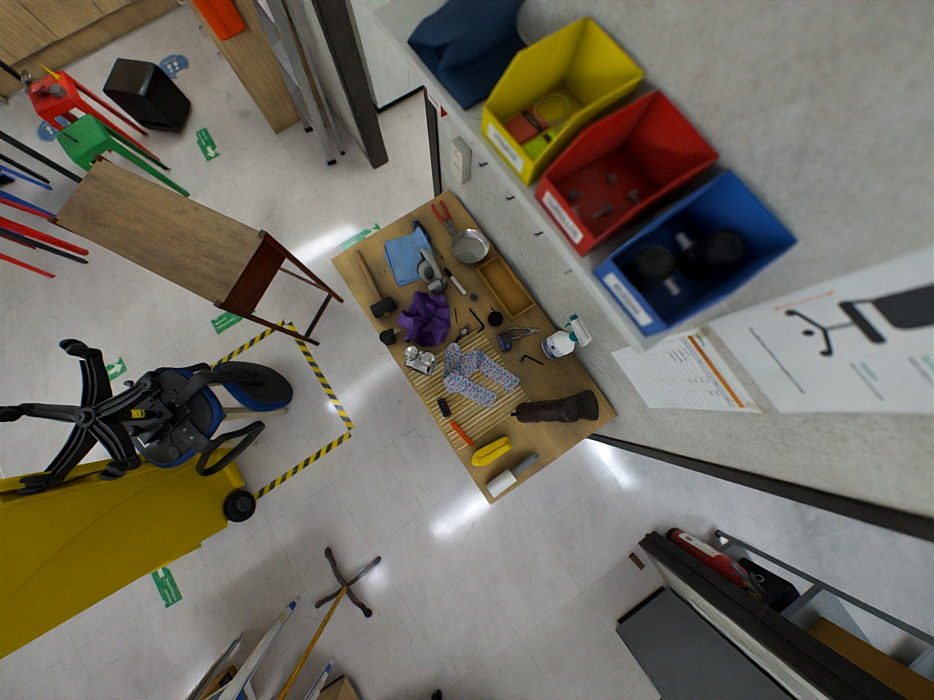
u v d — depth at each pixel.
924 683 0.821
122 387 1.728
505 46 0.425
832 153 0.251
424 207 1.010
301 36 1.296
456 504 1.628
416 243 0.981
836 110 0.236
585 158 0.376
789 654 0.853
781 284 0.343
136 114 1.855
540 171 0.384
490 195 0.836
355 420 1.696
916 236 0.236
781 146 0.277
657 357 0.617
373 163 1.879
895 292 0.264
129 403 0.896
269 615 1.547
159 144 1.971
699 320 0.474
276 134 1.974
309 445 1.676
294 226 1.872
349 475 1.652
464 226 0.999
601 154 0.391
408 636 1.531
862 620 1.524
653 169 0.382
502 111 0.397
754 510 1.611
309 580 1.573
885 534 1.587
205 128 1.986
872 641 1.509
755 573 1.356
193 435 1.128
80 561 0.883
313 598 1.559
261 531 1.610
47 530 0.841
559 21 0.387
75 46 2.017
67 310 1.801
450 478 1.648
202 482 1.410
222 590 1.566
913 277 0.250
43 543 0.821
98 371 0.918
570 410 0.719
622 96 0.340
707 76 0.293
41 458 1.670
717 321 0.442
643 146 0.377
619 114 0.326
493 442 0.864
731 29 0.260
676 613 1.382
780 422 0.447
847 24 0.208
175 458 1.057
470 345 0.938
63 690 1.494
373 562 1.547
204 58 2.075
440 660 1.513
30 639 0.726
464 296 0.963
